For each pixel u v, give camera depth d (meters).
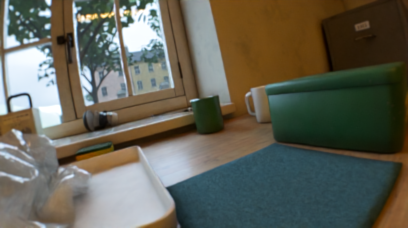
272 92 0.301
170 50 0.867
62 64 0.650
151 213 0.166
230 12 0.697
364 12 0.725
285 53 0.834
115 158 0.347
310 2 0.976
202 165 0.289
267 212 0.140
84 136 0.532
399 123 0.150
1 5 0.506
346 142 0.207
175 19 0.876
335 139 0.221
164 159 0.354
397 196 0.100
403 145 0.155
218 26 0.671
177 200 0.189
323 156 0.210
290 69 0.847
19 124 0.438
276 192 0.166
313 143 0.253
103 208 0.184
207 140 0.437
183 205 0.178
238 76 0.706
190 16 0.815
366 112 0.179
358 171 0.152
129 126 0.566
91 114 0.685
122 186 0.240
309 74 0.921
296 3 0.904
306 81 0.243
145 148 0.472
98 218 0.163
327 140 0.232
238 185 0.198
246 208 0.153
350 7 1.205
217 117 0.503
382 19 0.653
